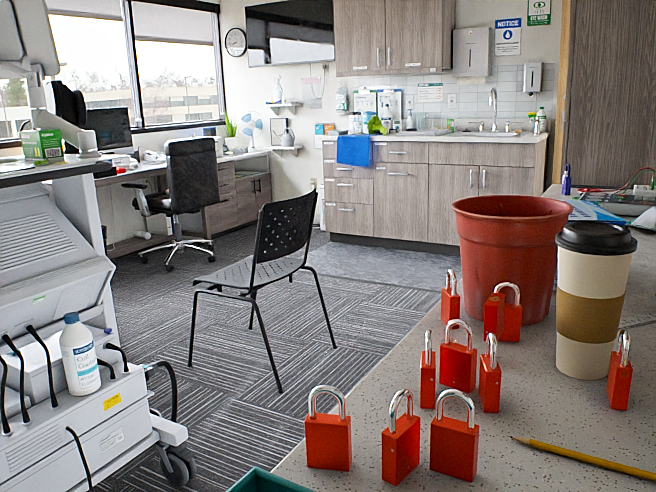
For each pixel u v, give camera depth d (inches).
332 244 179.69
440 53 156.93
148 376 66.11
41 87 57.91
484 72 160.43
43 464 53.63
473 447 17.00
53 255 58.66
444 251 164.21
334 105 193.14
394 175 162.84
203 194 158.80
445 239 159.91
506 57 160.03
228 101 216.41
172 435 65.86
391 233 168.42
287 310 125.56
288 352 104.72
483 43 158.22
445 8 155.85
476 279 29.08
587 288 21.93
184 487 68.35
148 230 186.84
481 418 20.88
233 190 195.34
